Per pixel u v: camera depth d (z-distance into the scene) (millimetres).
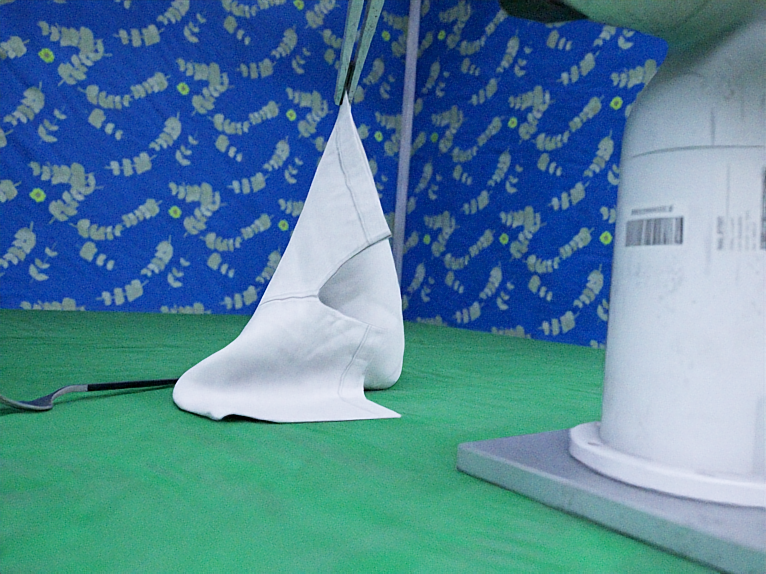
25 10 1171
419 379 677
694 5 307
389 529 263
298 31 1511
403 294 1704
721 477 284
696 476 283
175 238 1361
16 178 1177
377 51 1652
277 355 477
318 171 508
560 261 1322
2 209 1166
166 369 624
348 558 233
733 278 291
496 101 1479
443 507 294
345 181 492
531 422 497
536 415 527
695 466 295
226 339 927
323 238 494
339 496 298
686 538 253
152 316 1237
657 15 314
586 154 1285
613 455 309
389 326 559
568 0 301
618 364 328
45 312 1157
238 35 1421
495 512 292
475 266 1506
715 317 293
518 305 1402
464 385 658
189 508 270
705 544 247
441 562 235
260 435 399
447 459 375
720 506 276
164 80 1329
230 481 308
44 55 1193
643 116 324
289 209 1523
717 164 294
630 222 326
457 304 1546
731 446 291
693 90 303
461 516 284
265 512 272
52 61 1202
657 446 305
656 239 310
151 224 1329
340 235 488
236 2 1414
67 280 1239
